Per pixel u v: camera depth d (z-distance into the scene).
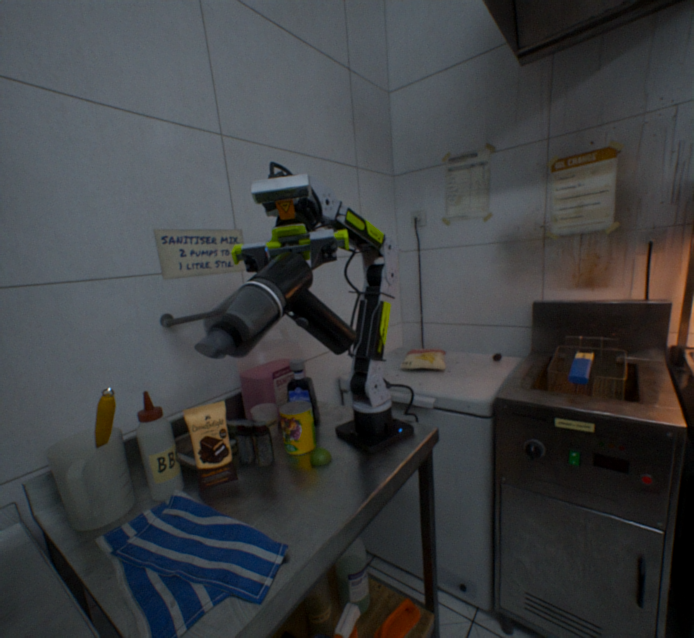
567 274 1.368
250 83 1.032
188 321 0.873
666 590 0.899
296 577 0.505
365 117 1.488
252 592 0.481
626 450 0.874
